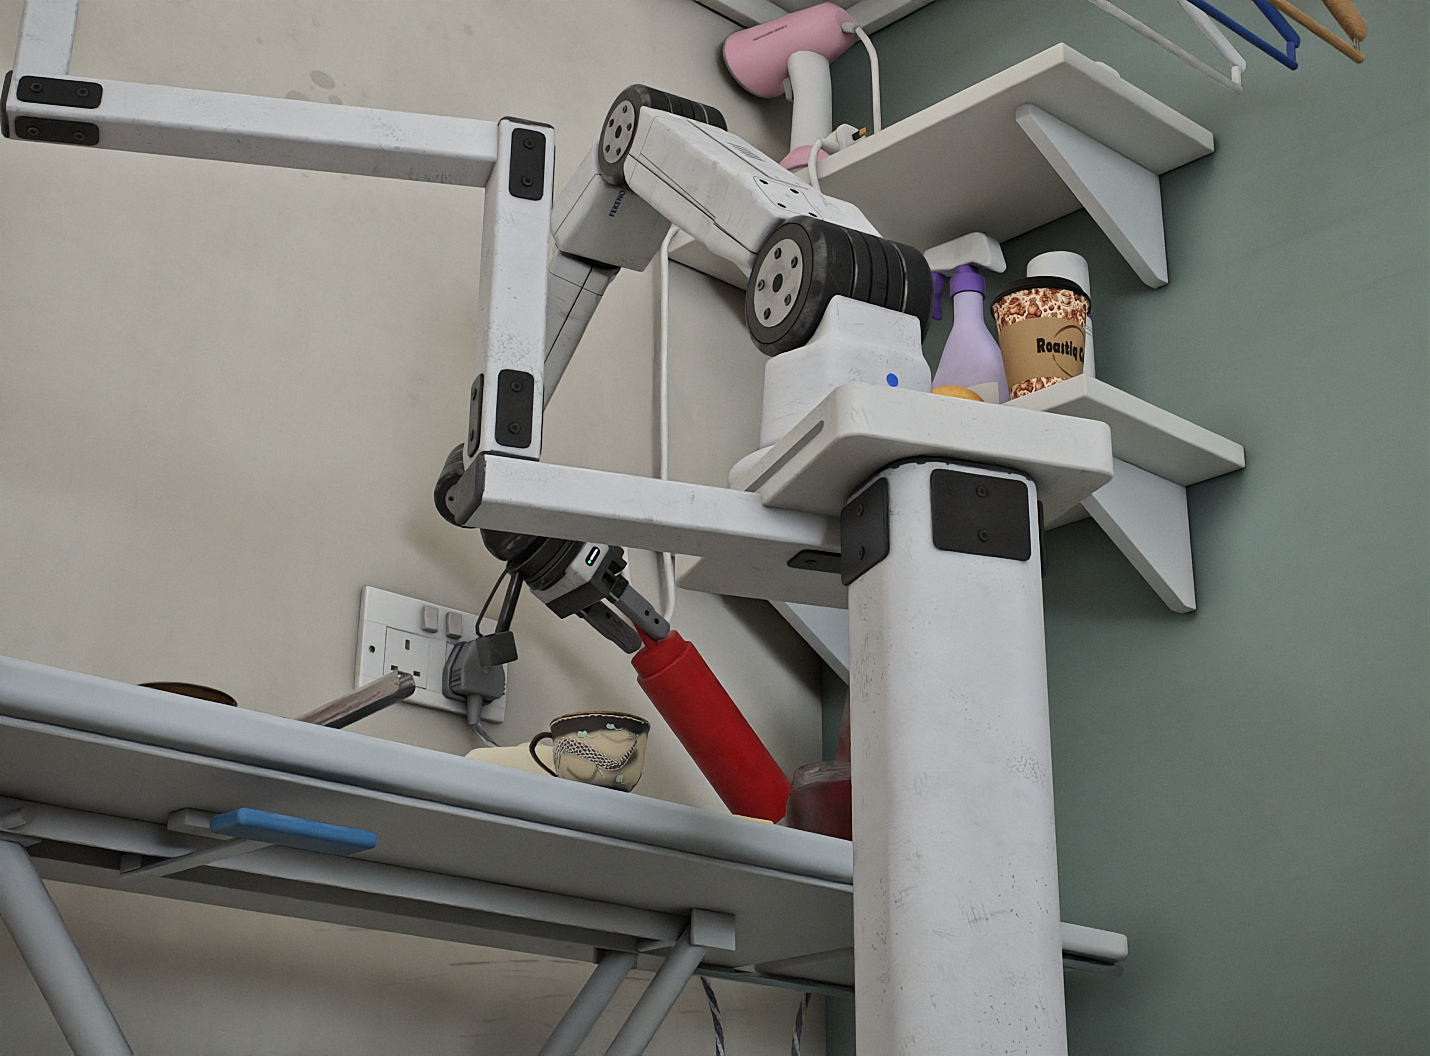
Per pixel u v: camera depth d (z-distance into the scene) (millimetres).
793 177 1539
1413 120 1887
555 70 2173
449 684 1830
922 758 1097
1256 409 1911
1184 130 1998
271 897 1523
